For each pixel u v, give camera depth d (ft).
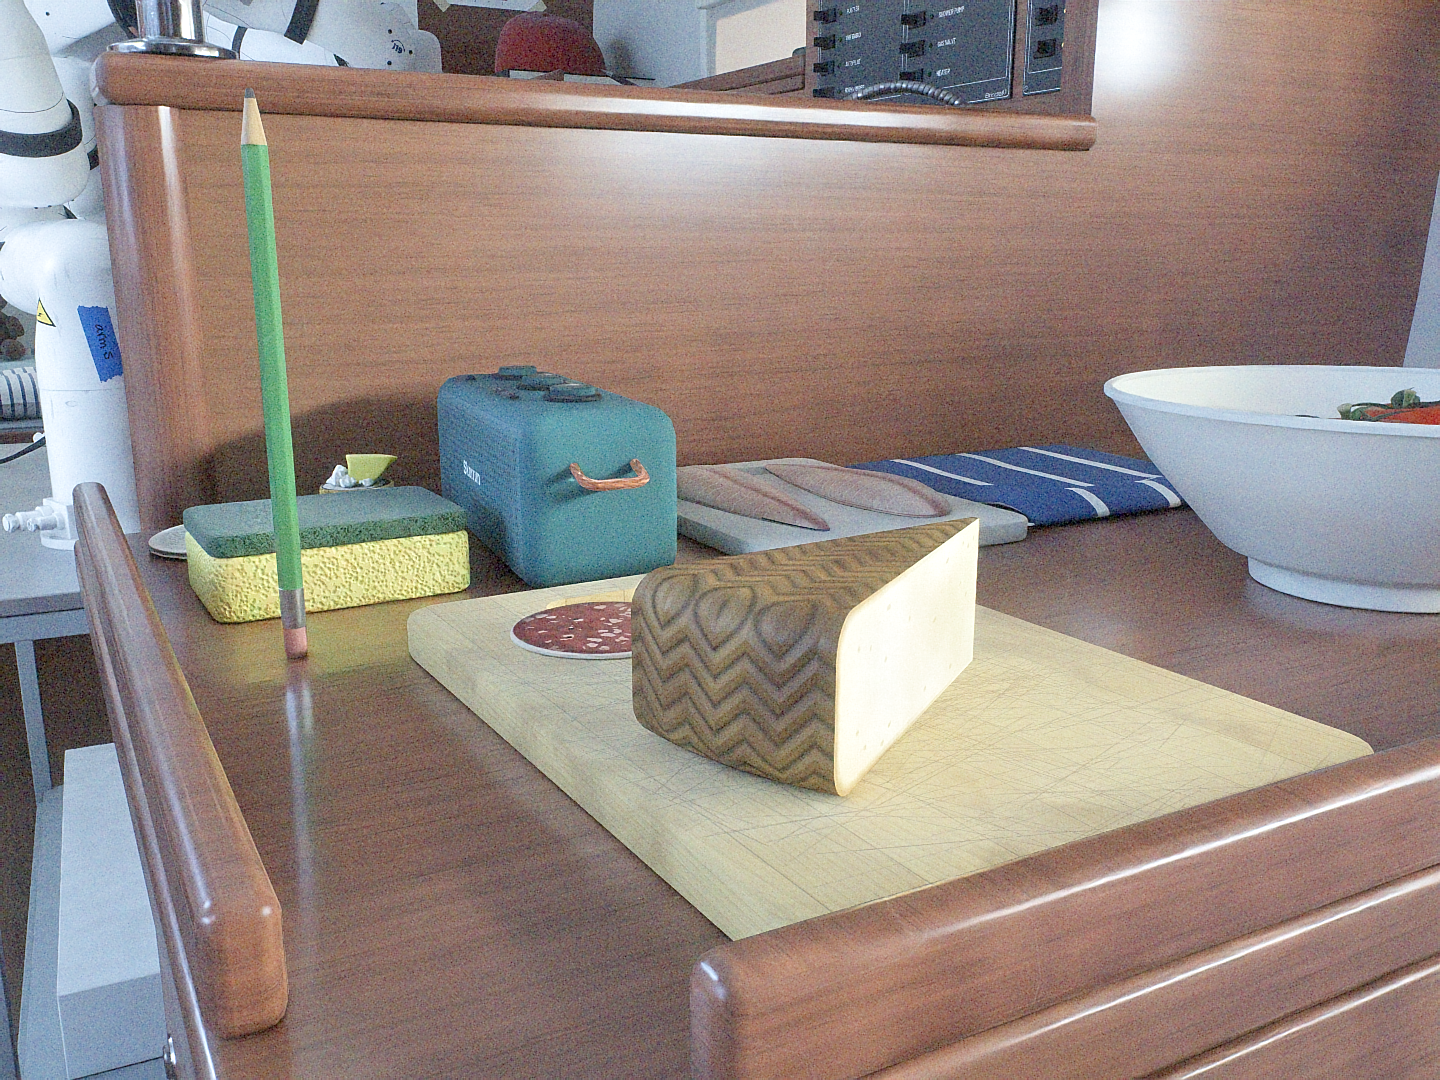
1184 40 2.783
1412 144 3.219
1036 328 2.749
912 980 0.659
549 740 1.024
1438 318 3.305
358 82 1.946
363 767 1.067
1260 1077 0.825
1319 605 1.545
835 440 2.556
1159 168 2.825
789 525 1.828
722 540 1.802
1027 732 1.020
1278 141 2.987
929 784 0.921
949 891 0.690
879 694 0.948
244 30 5.019
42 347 3.989
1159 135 2.805
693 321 2.348
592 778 0.957
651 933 0.809
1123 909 0.729
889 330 2.564
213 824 0.771
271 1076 0.672
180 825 0.777
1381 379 1.880
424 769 1.063
